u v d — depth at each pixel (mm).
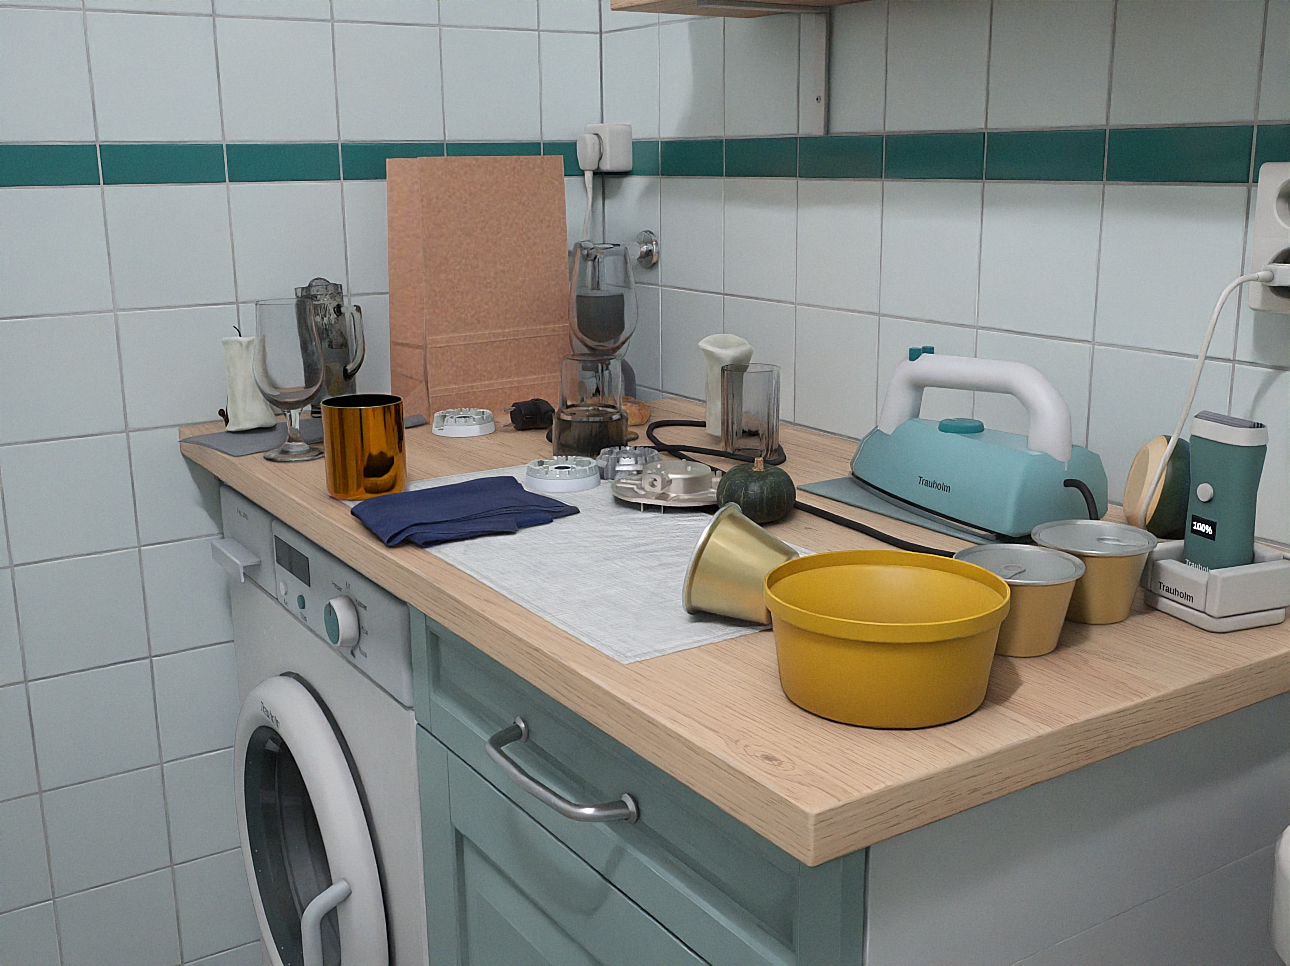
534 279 1775
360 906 1396
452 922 1251
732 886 842
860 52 1507
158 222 1668
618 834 961
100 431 1678
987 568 914
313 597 1470
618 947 980
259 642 1692
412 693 1279
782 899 805
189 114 1664
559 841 1041
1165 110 1195
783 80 1624
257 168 1721
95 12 1586
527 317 1778
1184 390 1218
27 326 1610
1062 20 1274
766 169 1674
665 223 1876
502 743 1041
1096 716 817
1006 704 832
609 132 1895
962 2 1373
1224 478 949
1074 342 1316
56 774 1729
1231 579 939
